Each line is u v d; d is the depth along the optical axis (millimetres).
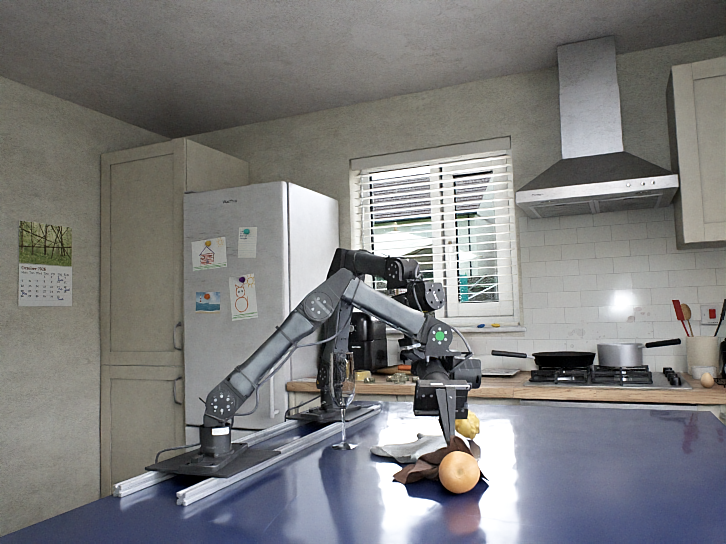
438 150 3047
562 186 2303
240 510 903
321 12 2243
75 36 2365
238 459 1121
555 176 2400
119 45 2459
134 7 2161
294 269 2754
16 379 2713
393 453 1201
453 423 1053
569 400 2211
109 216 3177
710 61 2243
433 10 2252
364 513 874
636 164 2296
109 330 3132
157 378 2976
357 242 3289
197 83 2890
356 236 3226
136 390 3041
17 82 2798
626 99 2668
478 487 985
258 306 2707
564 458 1155
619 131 2449
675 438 1292
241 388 1118
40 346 2838
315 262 2949
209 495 984
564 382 2209
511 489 968
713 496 896
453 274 3123
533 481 1009
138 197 3106
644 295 2589
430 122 3056
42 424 2822
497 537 766
